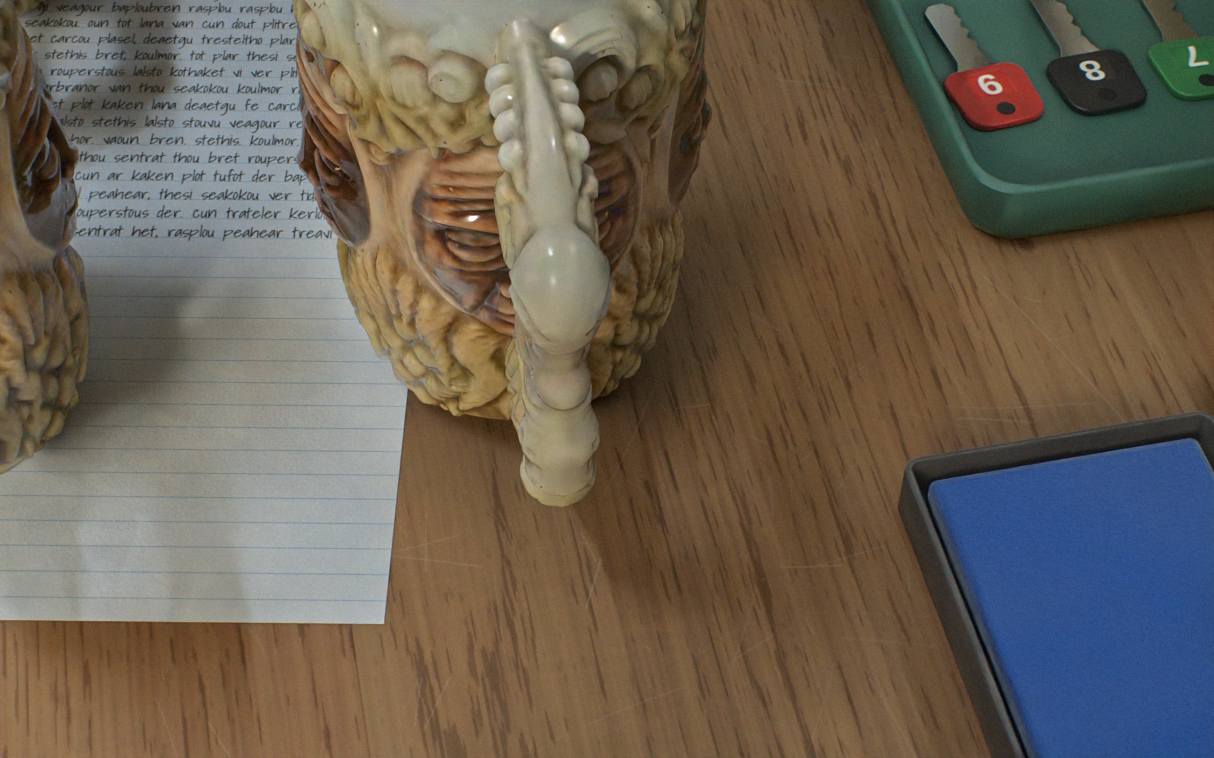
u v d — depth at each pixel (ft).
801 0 1.838
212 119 1.729
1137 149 1.687
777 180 1.680
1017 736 1.303
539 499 1.305
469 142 1.218
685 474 1.474
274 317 1.576
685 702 1.346
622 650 1.373
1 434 1.407
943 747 1.324
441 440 1.495
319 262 1.616
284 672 1.362
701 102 1.335
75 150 1.392
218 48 1.791
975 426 1.505
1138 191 1.605
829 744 1.325
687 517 1.448
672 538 1.436
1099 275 1.608
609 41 1.180
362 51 1.193
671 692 1.351
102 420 1.507
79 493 1.461
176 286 1.598
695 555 1.426
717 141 1.712
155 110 1.737
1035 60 1.762
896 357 1.550
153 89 1.755
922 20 1.799
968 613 1.333
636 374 1.538
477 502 1.457
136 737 1.328
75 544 1.431
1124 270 1.612
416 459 1.483
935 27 1.782
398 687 1.354
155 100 1.745
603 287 1.102
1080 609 1.341
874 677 1.359
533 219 1.101
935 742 1.326
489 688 1.353
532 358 1.187
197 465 1.478
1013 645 1.322
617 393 1.526
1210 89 1.726
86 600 1.399
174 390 1.526
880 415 1.512
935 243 1.632
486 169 1.235
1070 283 1.602
